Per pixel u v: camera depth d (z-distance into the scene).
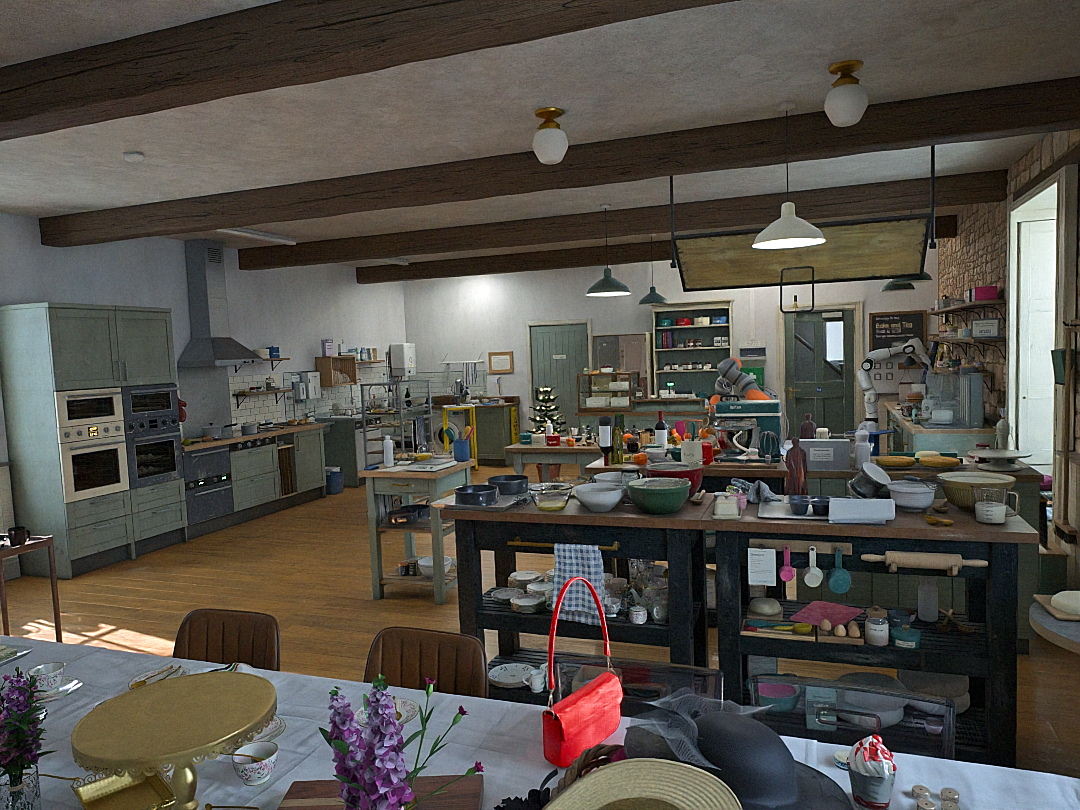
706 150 4.523
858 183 6.347
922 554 2.789
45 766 1.761
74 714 2.020
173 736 1.266
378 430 10.242
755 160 4.449
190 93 2.973
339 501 8.881
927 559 2.772
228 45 2.812
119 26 2.872
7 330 6.034
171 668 2.250
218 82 2.870
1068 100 3.896
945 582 3.981
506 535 3.462
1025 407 5.689
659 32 3.125
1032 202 5.219
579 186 4.959
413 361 11.780
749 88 3.860
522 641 4.374
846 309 9.868
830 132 4.287
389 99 3.808
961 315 8.027
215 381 8.276
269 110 3.902
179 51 2.898
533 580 3.815
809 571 2.981
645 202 6.809
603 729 1.768
